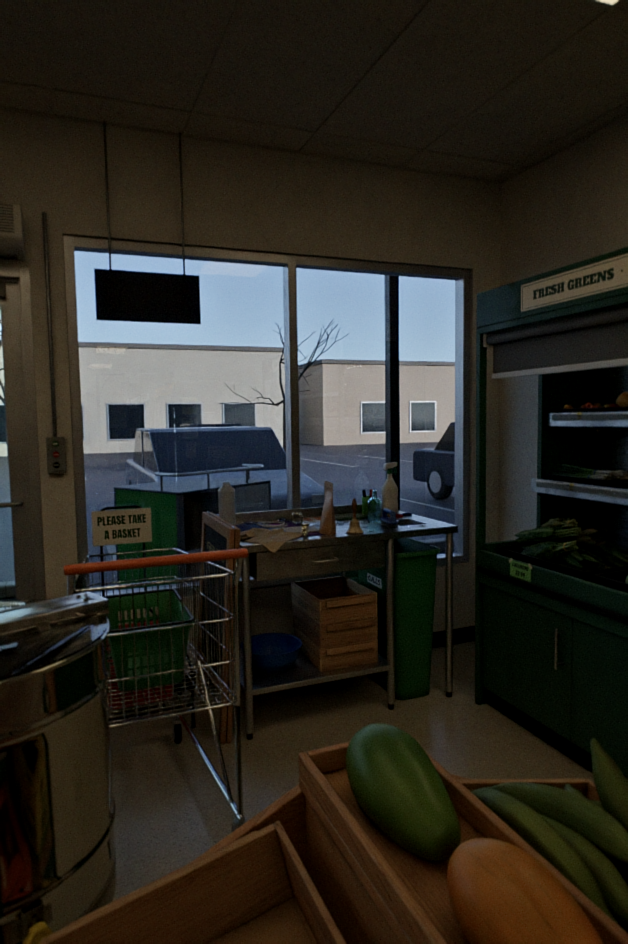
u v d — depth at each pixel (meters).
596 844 0.745
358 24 2.233
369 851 0.663
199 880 0.782
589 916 0.579
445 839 0.670
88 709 1.238
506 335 2.766
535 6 2.148
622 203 2.976
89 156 2.925
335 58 2.442
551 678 2.605
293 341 3.383
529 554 2.819
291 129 3.018
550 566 2.683
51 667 1.136
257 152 3.215
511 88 2.685
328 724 2.889
